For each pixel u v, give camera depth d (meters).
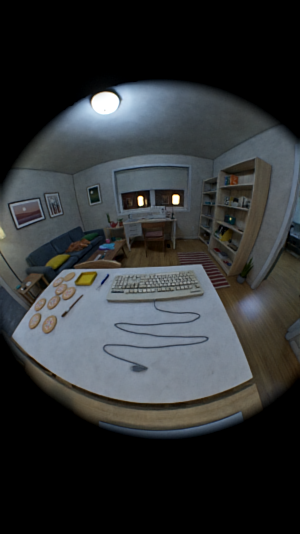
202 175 1.964
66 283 0.447
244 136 0.585
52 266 0.992
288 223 0.600
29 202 0.688
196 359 0.200
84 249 1.683
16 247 0.589
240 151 0.874
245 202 1.197
